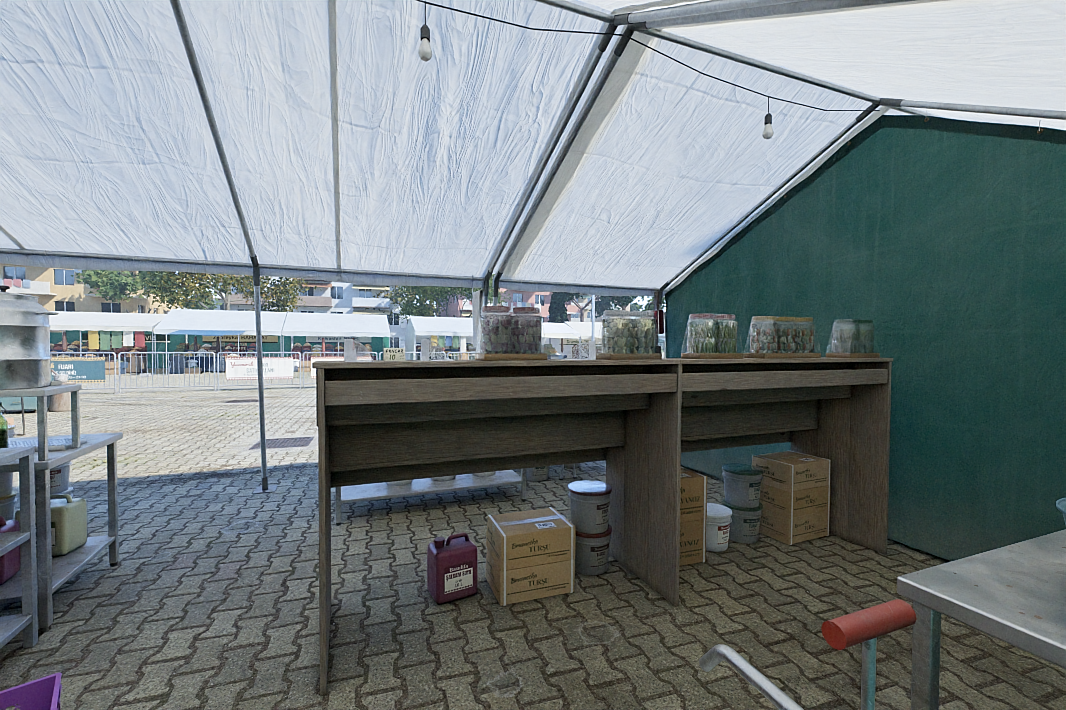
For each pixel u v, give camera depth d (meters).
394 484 3.714
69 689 1.754
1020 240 2.500
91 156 2.611
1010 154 2.526
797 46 2.103
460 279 4.403
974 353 2.703
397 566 2.742
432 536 3.175
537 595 2.393
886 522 2.929
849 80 2.649
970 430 2.716
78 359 11.942
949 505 2.806
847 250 3.369
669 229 4.148
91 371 12.039
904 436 3.017
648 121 3.004
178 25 2.070
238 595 2.417
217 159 2.826
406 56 2.354
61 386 2.224
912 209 2.979
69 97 2.300
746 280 4.219
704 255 4.729
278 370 13.661
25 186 2.732
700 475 2.825
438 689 1.766
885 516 2.926
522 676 1.834
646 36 2.474
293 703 1.690
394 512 3.635
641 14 2.111
